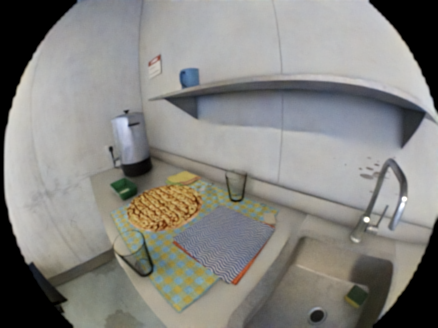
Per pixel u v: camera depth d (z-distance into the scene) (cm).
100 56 80.2
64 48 48.5
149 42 89.1
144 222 53.6
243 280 33.7
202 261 39.6
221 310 26.1
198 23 58.1
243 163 70.9
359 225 35.6
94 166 102.4
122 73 101.0
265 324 30.7
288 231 48.2
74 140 84.9
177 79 81.6
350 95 34.1
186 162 98.3
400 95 12.5
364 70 27.5
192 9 56.0
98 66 82.6
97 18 57.4
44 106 55.0
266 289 30.4
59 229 76.8
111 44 82.6
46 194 67.6
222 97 66.2
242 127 64.9
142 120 92.3
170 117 97.9
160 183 85.8
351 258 34.6
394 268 18.3
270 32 41.7
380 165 33.1
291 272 48.4
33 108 45.1
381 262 25.7
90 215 103.1
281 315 32.8
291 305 35.5
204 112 76.4
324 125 43.3
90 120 92.2
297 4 29.7
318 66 37.3
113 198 71.3
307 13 29.8
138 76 112.8
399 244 25.1
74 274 81.7
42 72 39.7
